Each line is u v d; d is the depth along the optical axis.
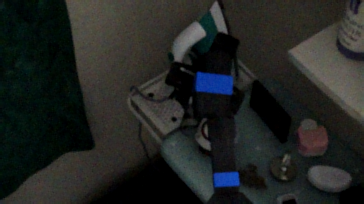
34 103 1.837
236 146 1.863
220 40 1.555
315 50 1.580
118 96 2.231
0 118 1.822
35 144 1.974
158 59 2.235
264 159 1.844
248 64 2.126
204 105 1.408
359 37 1.514
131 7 1.999
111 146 2.389
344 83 1.533
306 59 1.566
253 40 2.046
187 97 1.620
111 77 2.148
